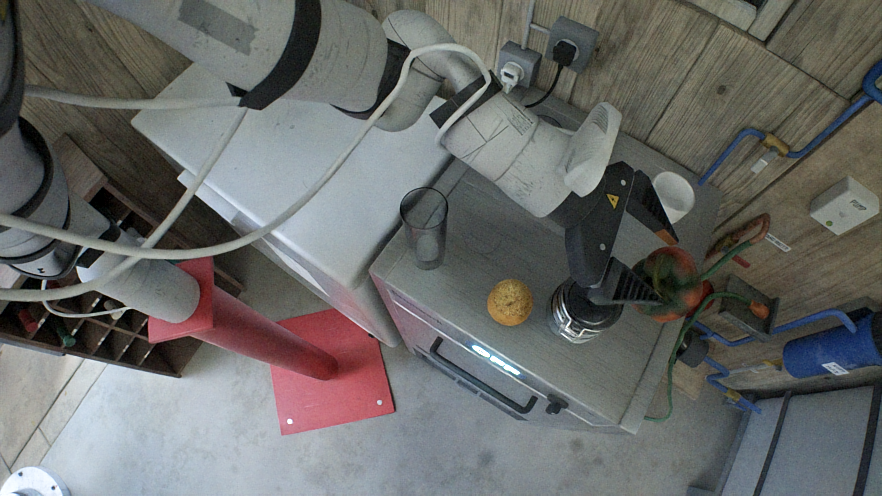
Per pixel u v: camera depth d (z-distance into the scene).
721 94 0.591
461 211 0.700
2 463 1.257
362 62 0.222
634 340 0.602
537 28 0.708
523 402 0.871
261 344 0.846
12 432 1.322
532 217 0.694
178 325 0.589
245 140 0.903
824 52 0.419
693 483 1.282
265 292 1.632
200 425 1.396
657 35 0.585
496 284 0.630
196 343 1.496
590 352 0.597
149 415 1.401
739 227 0.773
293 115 0.931
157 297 0.507
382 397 1.449
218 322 0.661
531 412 0.943
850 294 0.671
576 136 0.301
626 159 0.748
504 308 0.595
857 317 0.664
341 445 1.385
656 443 1.359
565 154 0.300
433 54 0.275
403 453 1.375
